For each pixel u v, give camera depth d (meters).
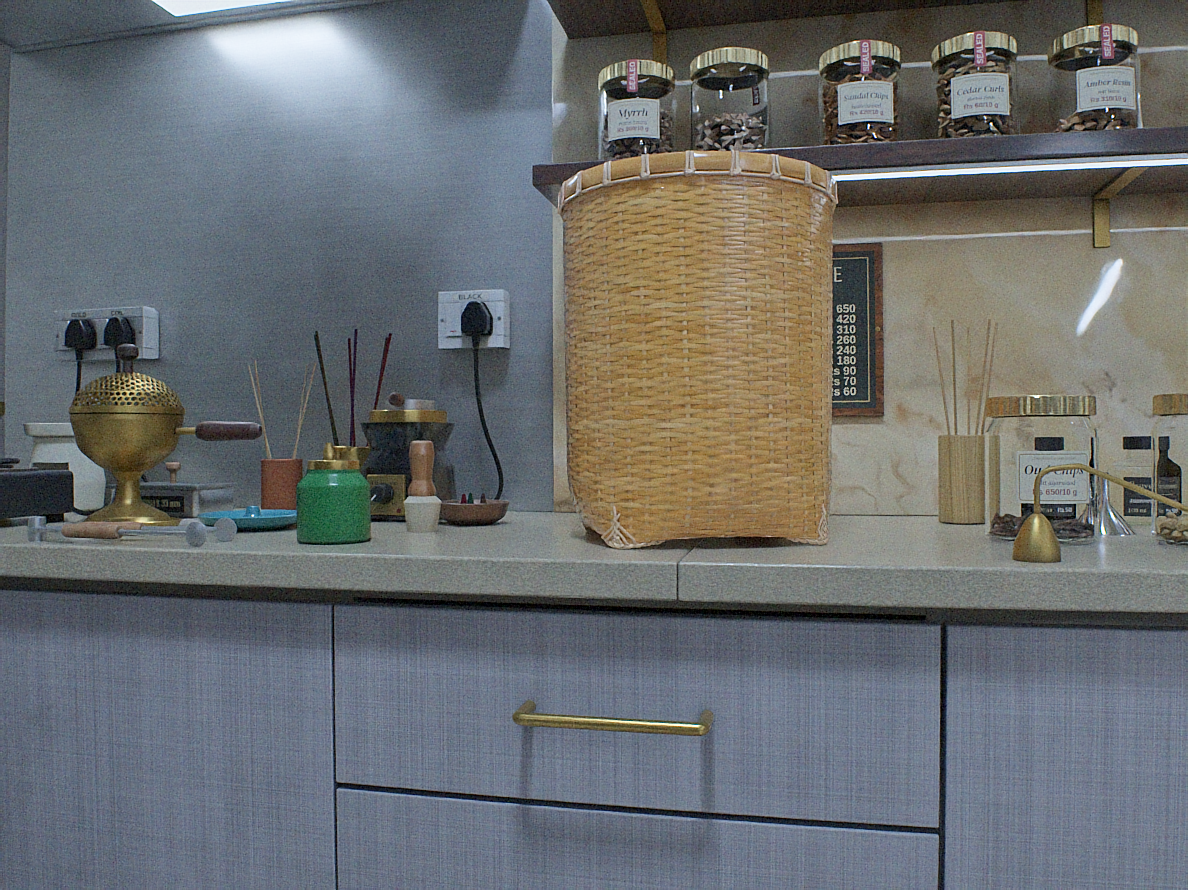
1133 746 0.646
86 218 1.380
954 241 1.112
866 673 0.685
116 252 1.369
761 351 0.765
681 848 0.714
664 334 0.764
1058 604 0.638
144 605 0.815
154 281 1.354
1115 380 1.073
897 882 0.679
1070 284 1.084
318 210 1.298
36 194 1.400
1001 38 0.982
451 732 0.753
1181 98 1.058
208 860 0.801
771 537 0.872
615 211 0.784
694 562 0.693
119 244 1.368
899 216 1.126
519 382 1.235
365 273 1.282
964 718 0.670
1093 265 1.079
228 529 0.850
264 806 0.789
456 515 1.004
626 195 0.778
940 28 1.116
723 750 0.707
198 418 1.337
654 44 1.185
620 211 0.782
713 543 0.822
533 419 1.231
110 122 1.373
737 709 0.705
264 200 1.316
